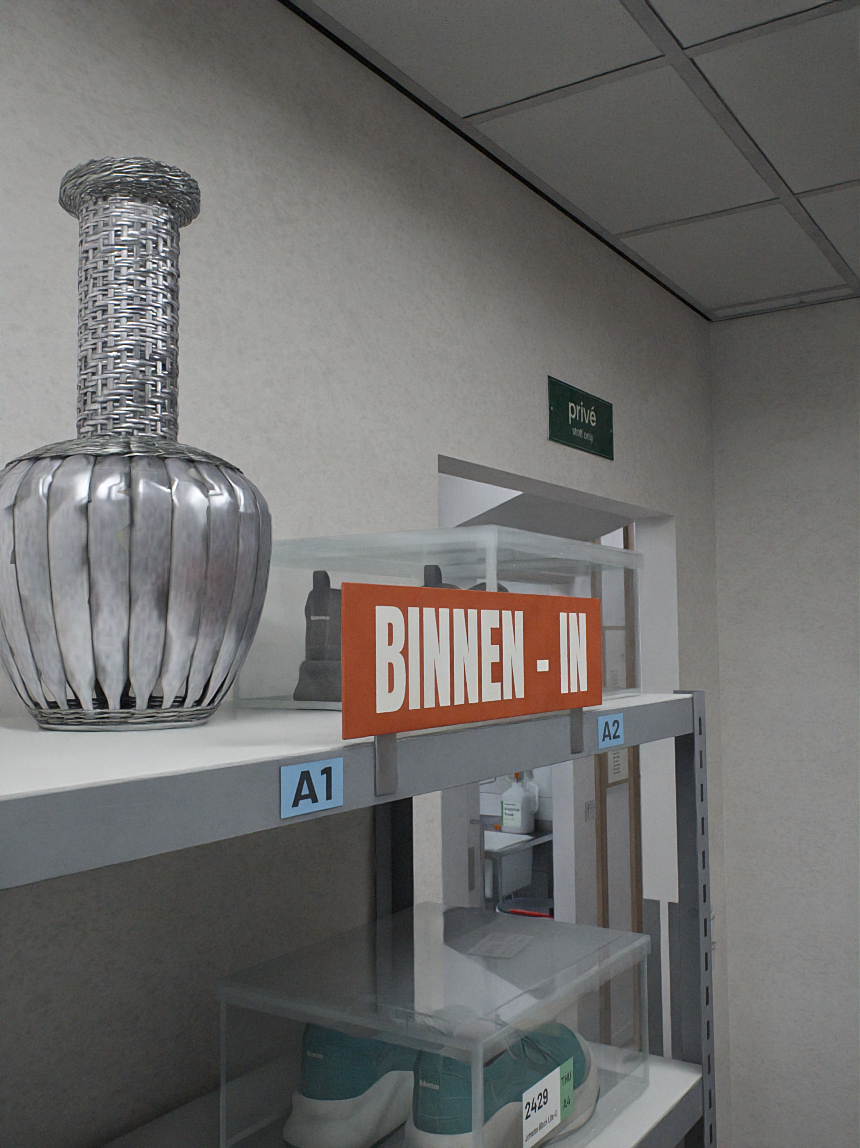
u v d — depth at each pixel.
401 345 1.601
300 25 1.431
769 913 2.680
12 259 1.038
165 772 0.563
